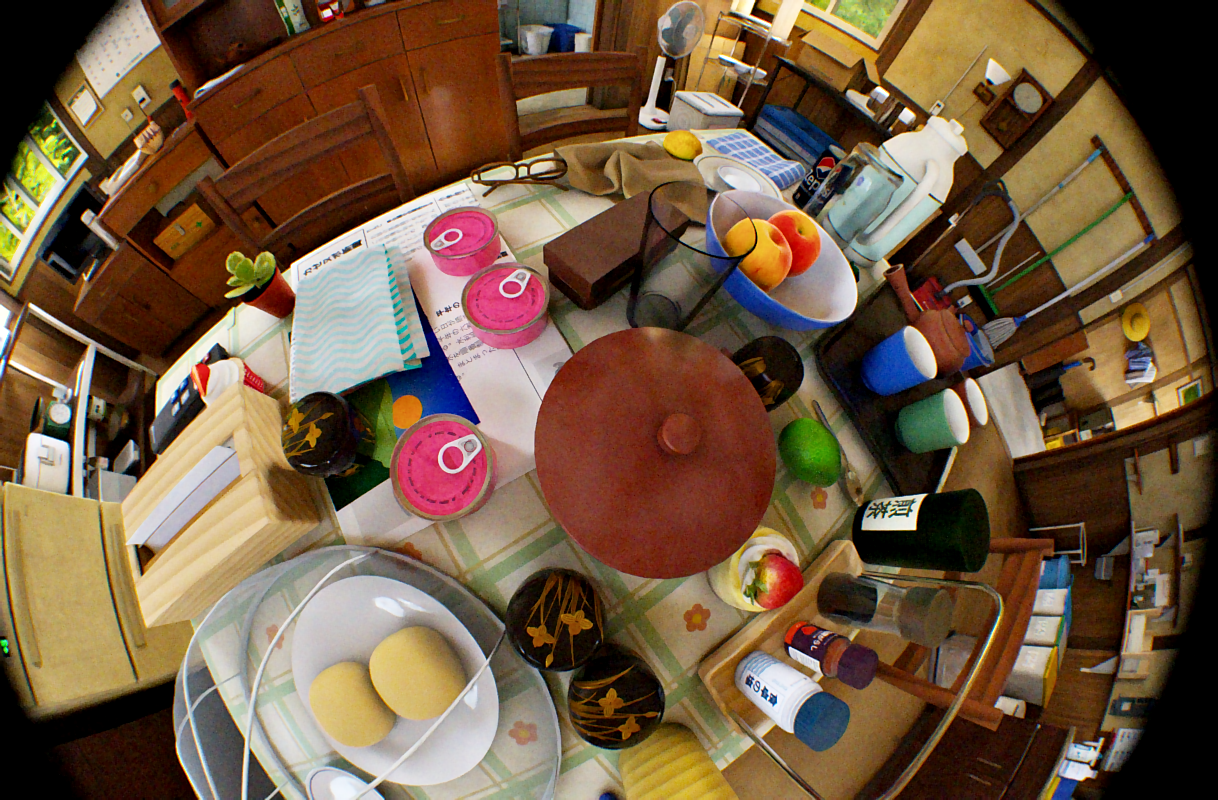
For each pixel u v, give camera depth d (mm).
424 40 649
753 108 1813
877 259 384
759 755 763
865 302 354
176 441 167
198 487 171
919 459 311
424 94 856
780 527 272
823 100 1340
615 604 241
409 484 222
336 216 1092
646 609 242
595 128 580
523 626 173
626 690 167
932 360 260
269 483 187
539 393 284
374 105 322
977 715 148
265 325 276
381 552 226
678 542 191
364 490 243
